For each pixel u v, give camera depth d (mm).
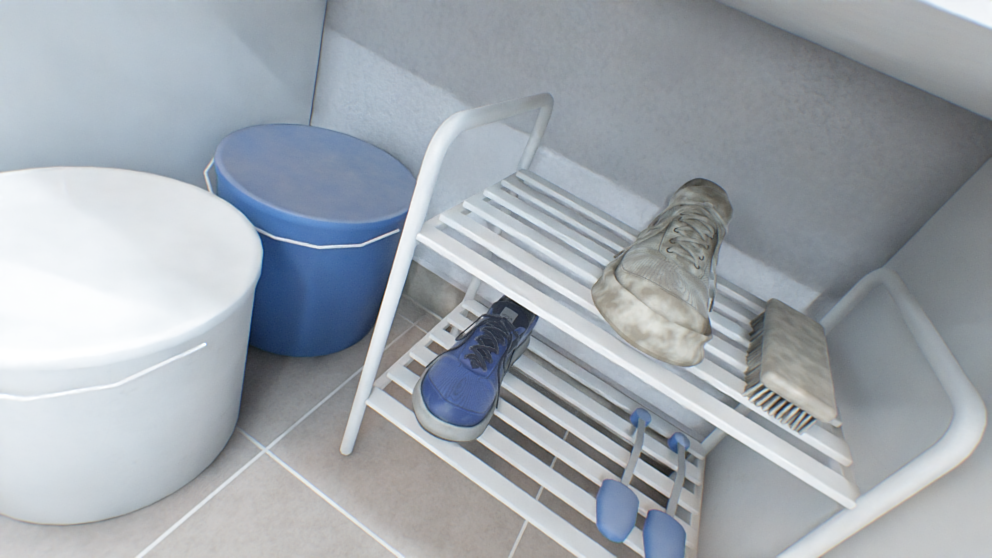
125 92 566
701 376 423
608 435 816
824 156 557
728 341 689
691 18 561
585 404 682
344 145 754
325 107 838
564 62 640
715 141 599
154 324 388
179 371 418
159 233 468
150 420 429
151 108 602
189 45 603
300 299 648
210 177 735
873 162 539
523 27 645
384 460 639
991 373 348
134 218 472
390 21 724
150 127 614
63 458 408
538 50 648
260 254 493
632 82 614
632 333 384
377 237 634
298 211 576
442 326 717
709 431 757
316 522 550
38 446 392
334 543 540
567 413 656
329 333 709
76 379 360
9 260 388
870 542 364
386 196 676
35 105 497
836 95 531
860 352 514
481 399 563
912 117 511
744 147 588
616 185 673
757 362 437
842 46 403
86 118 545
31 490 427
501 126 712
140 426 425
